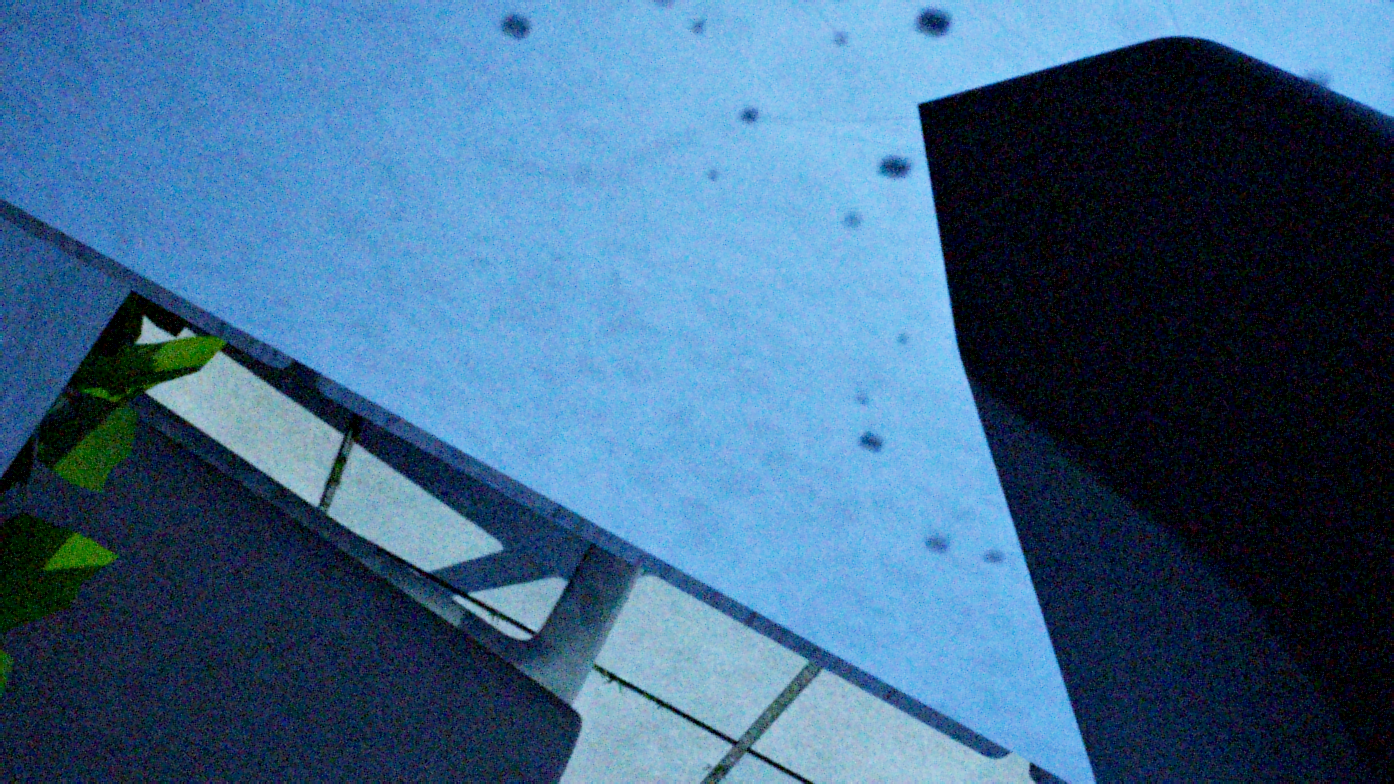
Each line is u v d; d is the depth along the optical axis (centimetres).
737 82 28.4
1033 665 35.8
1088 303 9.6
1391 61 24.1
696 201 30.4
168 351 111.6
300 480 248.8
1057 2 25.3
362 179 33.1
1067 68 11.4
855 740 243.1
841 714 240.1
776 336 32.0
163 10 32.0
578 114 30.1
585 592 192.9
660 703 254.3
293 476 248.7
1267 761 8.6
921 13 26.2
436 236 33.4
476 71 30.2
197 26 31.9
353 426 236.6
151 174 35.2
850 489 34.1
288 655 178.7
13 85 34.9
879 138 28.1
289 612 179.8
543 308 33.7
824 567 36.0
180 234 36.2
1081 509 9.0
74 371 99.9
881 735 240.0
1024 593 34.3
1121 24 25.2
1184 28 24.9
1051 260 10.0
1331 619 7.7
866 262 30.0
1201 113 10.6
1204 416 8.7
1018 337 9.5
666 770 266.6
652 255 31.7
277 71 32.0
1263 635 7.9
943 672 37.0
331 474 245.5
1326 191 9.8
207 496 179.9
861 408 32.5
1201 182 10.1
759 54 27.8
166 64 32.9
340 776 177.7
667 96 29.1
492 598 251.6
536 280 33.3
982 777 238.2
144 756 172.0
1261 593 7.9
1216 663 8.6
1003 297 9.8
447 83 30.7
